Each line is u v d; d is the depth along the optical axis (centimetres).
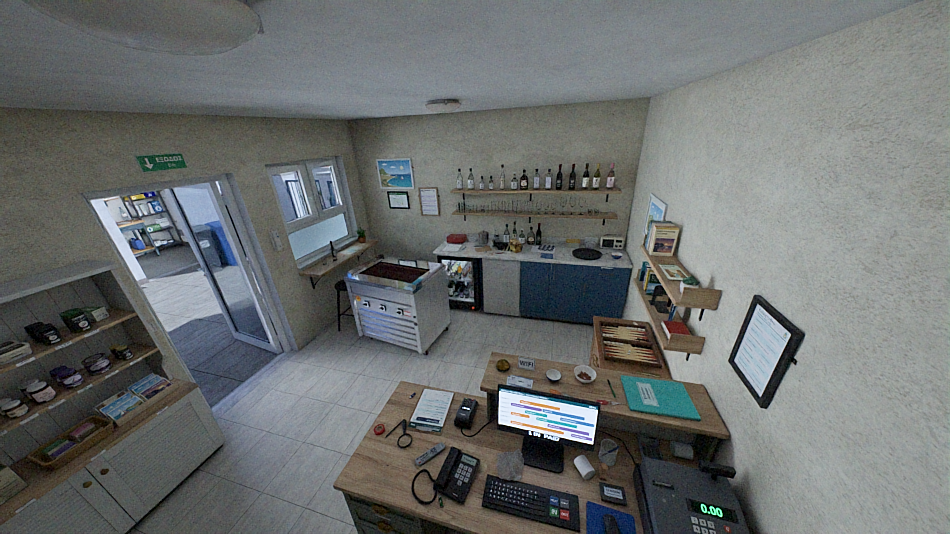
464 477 149.1
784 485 105.5
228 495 220.6
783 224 115.0
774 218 120.0
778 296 114.7
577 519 132.8
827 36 102.3
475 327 393.4
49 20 59.5
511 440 169.3
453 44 88.1
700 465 128.3
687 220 200.7
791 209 111.6
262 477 231.0
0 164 165.1
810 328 99.6
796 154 111.4
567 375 174.1
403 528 156.1
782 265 113.9
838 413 88.2
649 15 73.3
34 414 165.4
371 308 346.0
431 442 170.6
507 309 405.2
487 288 400.4
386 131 410.3
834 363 90.5
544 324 392.1
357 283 334.2
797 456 101.1
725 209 155.8
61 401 174.0
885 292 78.2
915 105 75.0
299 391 308.0
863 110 87.8
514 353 344.1
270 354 364.0
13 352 159.7
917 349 70.6
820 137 101.6
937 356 67.0
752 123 139.1
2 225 167.0
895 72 80.2
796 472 101.0
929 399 67.8
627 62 128.1
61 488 168.3
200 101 176.4
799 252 106.4
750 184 136.9
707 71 165.1
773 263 118.6
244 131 286.4
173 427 216.7
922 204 71.9
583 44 95.9
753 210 133.3
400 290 307.6
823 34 101.4
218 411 290.2
